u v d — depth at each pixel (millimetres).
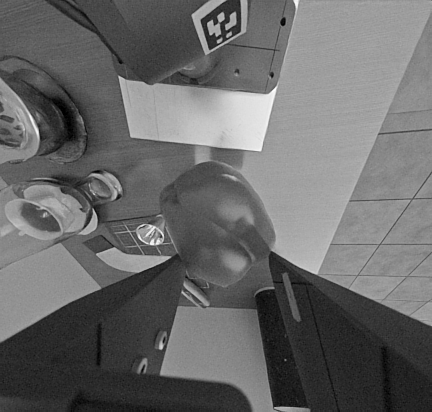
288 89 176
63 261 378
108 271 425
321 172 225
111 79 186
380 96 173
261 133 189
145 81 81
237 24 66
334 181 230
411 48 151
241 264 78
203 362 370
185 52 71
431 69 635
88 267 423
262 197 256
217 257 69
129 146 229
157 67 74
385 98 173
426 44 599
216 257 69
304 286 56
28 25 167
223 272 77
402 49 152
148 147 228
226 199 63
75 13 52
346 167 218
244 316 452
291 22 132
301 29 151
